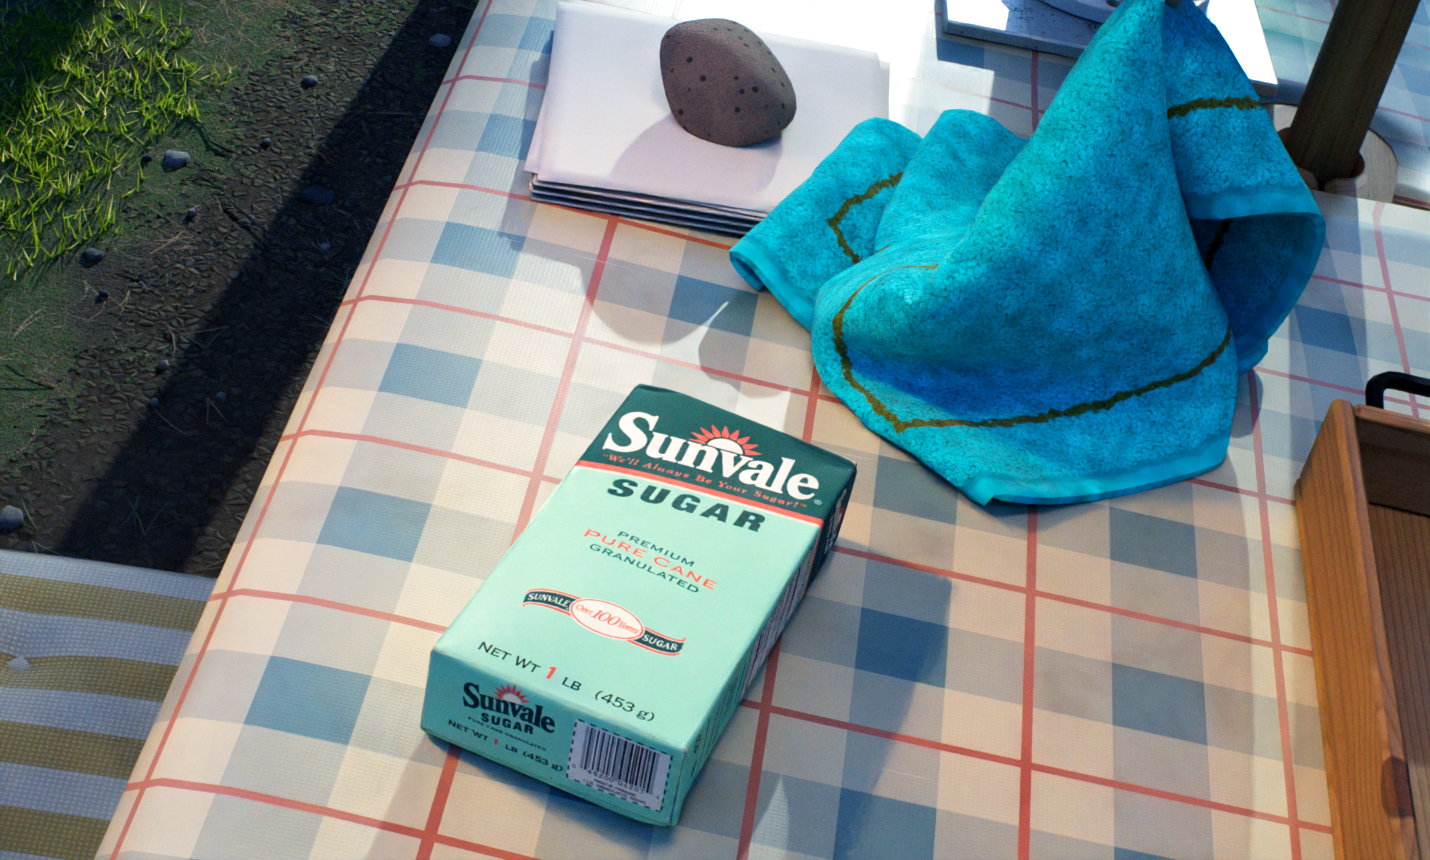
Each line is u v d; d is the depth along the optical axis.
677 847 0.736
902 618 0.842
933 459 0.903
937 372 0.939
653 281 0.976
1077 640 0.850
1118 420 0.947
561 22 1.107
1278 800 0.803
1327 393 1.008
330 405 0.876
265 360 2.071
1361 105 1.143
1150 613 0.870
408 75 2.496
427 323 0.923
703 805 0.752
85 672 1.066
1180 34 0.902
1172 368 0.939
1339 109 1.145
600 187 1.000
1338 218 1.131
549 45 1.113
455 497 0.844
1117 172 0.882
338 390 0.884
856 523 0.879
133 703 1.053
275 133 2.360
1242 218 0.966
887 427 0.917
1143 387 0.945
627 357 0.931
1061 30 1.213
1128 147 0.881
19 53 2.392
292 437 0.865
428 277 0.948
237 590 0.792
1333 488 0.889
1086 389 0.943
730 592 0.770
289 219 2.248
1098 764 0.801
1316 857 0.785
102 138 2.297
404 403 0.881
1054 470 0.917
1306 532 0.917
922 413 0.921
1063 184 0.879
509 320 0.934
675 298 0.970
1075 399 0.944
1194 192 0.915
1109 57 0.875
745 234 1.013
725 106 1.036
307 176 2.311
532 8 1.141
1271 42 1.270
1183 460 0.941
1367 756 0.775
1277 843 0.787
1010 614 0.855
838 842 0.751
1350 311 1.065
